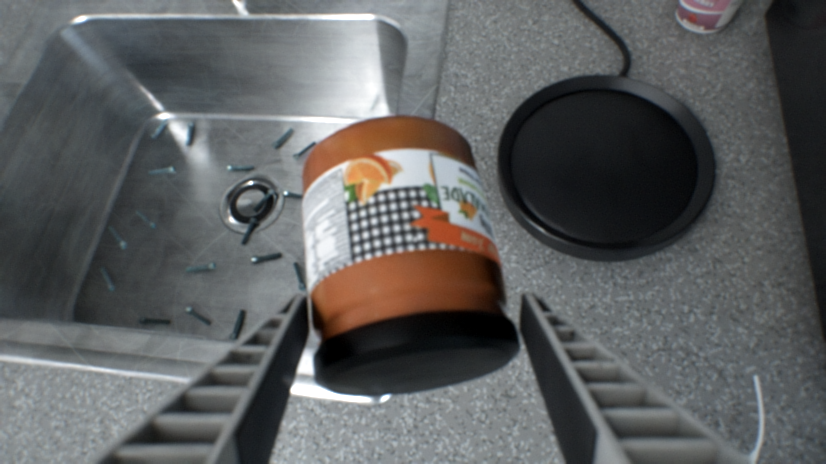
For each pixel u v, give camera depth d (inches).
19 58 24.53
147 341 17.91
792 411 14.81
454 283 5.80
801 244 16.73
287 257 26.23
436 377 6.76
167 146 30.08
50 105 25.15
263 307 25.27
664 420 4.09
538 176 18.15
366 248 5.92
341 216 6.24
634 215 17.14
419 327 5.44
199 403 4.44
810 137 16.24
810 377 15.12
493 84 20.80
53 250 25.61
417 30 22.34
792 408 14.84
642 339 16.10
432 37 22.01
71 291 26.67
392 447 15.67
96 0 25.64
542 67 20.86
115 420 17.00
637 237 16.88
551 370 5.13
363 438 15.87
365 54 24.99
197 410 4.46
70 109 26.23
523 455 15.16
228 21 24.34
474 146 19.71
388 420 16.00
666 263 17.00
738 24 20.60
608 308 16.62
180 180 28.98
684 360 15.71
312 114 29.44
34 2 26.29
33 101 24.30
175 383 17.28
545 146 18.61
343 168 6.49
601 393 4.44
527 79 20.70
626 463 3.54
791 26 17.81
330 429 16.09
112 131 28.86
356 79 26.54
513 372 16.15
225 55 26.30
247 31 24.72
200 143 29.89
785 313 15.93
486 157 19.45
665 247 17.12
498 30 21.93
